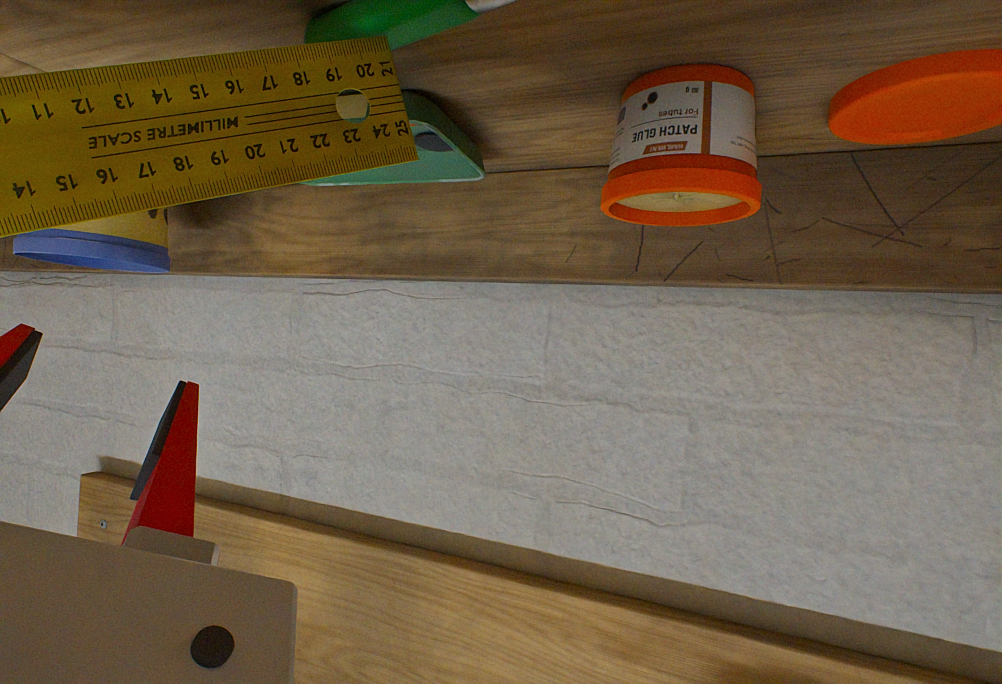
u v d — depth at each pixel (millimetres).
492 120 289
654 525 351
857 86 222
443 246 387
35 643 75
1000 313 286
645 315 355
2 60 259
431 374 414
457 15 172
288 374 467
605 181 344
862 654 302
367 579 410
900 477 301
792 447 322
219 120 171
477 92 258
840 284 295
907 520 300
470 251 379
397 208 402
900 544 301
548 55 221
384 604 404
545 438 379
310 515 456
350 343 443
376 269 408
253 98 174
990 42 192
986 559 287
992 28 184
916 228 282
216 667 86
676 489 346
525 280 365
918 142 256
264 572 449
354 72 183
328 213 426
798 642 310
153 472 135
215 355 500
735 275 314
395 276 403
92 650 78
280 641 95
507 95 259
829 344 315
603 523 363
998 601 285
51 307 595
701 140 214
